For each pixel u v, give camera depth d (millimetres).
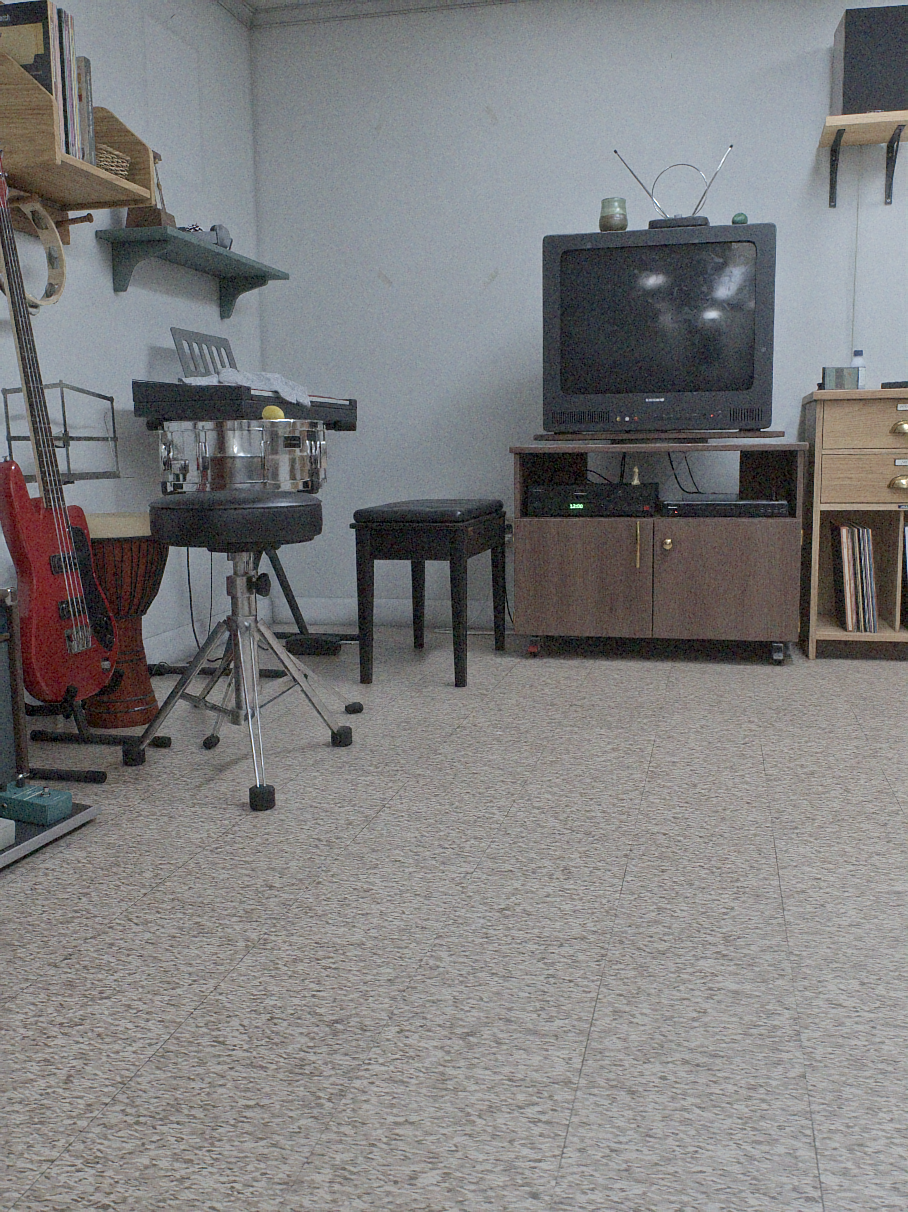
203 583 3656
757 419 3179
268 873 1720
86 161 2511
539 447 3325
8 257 2222
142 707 2665
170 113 3382
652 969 1389
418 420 3983
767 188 3619
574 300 3255
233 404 2920
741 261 3141
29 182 2582
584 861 1753
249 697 2246
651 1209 953
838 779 2164
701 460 3782
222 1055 1204
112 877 1712
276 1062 1189
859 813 1964
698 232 3146
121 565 2557
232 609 2224
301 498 2139
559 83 3719
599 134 3712
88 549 2408
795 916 1539
